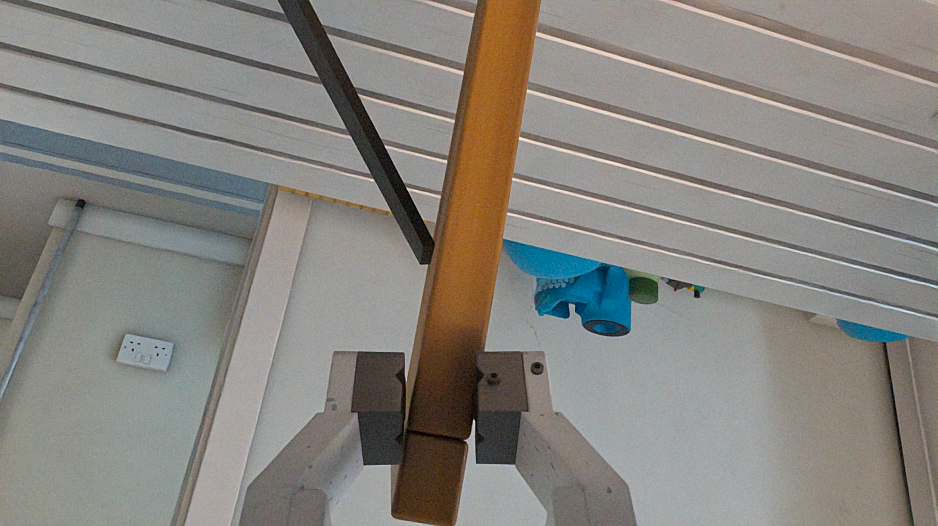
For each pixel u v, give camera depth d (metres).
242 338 1.182
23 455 2.108
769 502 1.299
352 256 1.307
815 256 0.661
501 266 1.372
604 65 0.486
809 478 1.339
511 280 1.365
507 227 0.679
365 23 0.478
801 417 1.390
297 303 1.244
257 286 1.225
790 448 1.356
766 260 0.676
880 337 1.112
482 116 0.176
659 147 0.553
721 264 0.696
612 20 0.452
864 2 0.419
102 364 2.268
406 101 0.551
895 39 0.439
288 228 1.285
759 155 0.549
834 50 0.455
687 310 1.432
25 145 2.175
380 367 0.151
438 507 0.156
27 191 2.434
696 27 0.449
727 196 0.597
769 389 1.400
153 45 0.520
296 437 0.137
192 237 2.501
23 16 0.509
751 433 1.349
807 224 0.618
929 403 1.356
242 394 1.144
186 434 2.240
